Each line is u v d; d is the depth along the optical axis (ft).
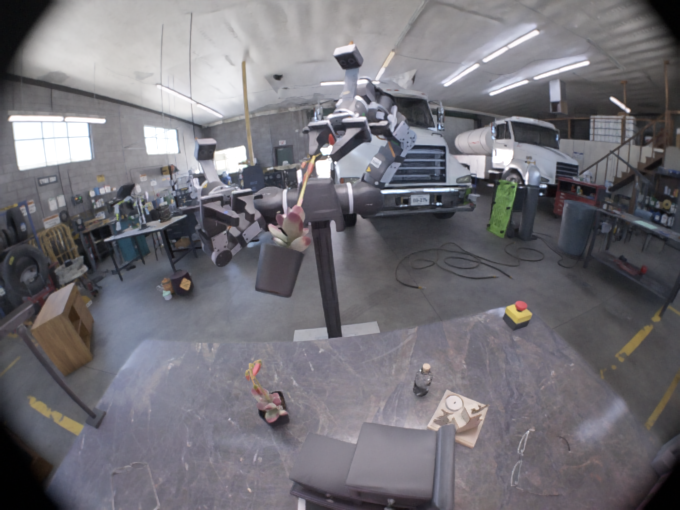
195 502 0.668
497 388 1.403
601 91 13.395
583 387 1.101
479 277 7.482
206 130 32.923
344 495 0.662
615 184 13.072
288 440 1.208
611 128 13.135
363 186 2.129
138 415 1.133
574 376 1.233
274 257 0.924
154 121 19.764
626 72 7.650
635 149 10.701
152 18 6.108
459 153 39.652
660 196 8.103
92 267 9.904
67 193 9.227
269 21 10.647
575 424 0.868
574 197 11.829
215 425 1.245
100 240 12.520
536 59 13.118
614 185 13.340
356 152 11.634
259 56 15.467
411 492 0.488
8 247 3.886
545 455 0.782
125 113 14.562
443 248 9.964
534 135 19.581
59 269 6.004
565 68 12.266
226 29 10.279
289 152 37.273
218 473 0.901
